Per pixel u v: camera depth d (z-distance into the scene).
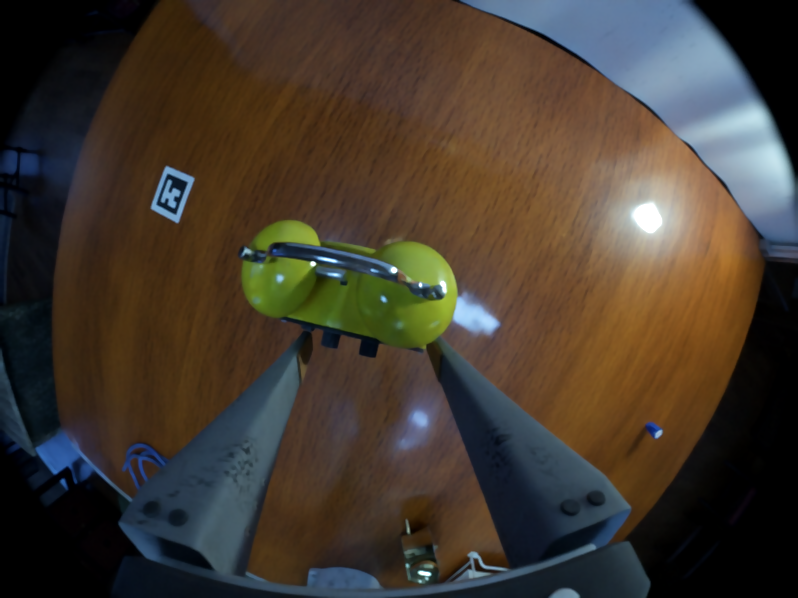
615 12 0.220
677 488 1.321
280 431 0.098
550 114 0.369
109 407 0.476
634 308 0.400
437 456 0.444
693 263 0.382
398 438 0.442
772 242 0.336
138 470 0.496
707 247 0.376
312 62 0.373
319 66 0.374
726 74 0.166
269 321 0.426
